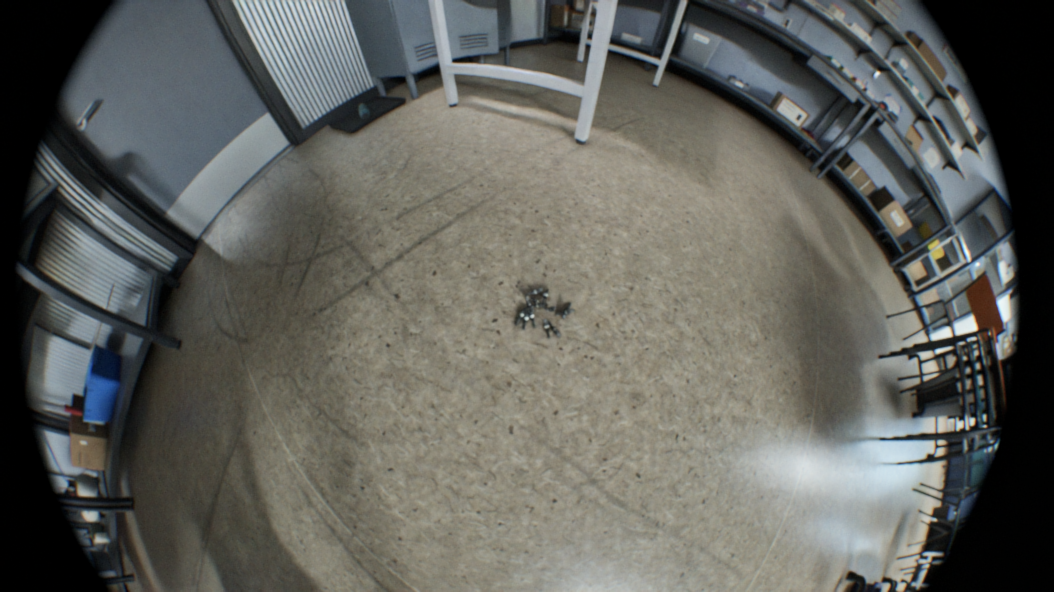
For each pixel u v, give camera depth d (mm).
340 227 580
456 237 550
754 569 181
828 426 301
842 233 691
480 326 461
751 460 316
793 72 740
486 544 287
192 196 508
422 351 439
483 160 681
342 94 911
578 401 402
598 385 413
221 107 423
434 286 497
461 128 785
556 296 487
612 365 428
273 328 447
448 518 308
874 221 807
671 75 1554
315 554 229
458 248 537
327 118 935
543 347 444
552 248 536
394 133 804
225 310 465
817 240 621
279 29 371
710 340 442
